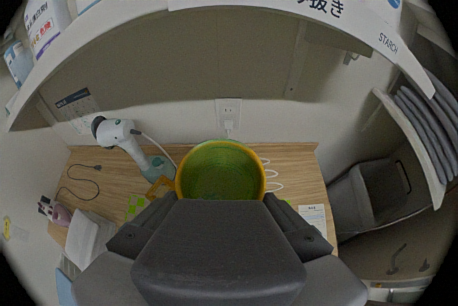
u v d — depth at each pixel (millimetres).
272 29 205
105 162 492
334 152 569
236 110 373
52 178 359
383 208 594
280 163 486
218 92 334
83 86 262
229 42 234
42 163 298
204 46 240
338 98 323
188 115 394
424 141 99
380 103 295
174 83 308
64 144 475
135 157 342
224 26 206
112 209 371
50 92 225
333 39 125
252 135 469
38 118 265
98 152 519
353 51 98
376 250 288
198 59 263
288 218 81
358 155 610
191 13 181
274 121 415
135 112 372
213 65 276
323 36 144
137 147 334
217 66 278
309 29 172
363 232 785
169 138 478
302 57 234
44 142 319
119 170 471
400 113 173
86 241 206
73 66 199
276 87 318
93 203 372
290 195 412
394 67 174
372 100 301
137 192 420
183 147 482
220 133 460
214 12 182
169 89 320
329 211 361
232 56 259
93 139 472
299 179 444
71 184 405
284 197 409
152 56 245
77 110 325
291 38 215
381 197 651
